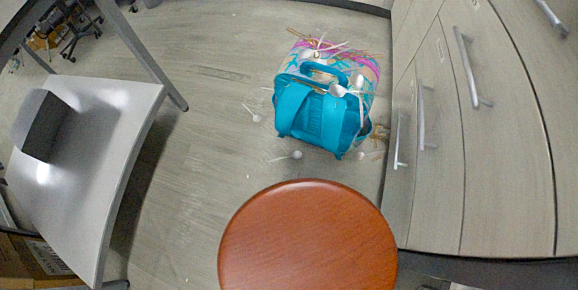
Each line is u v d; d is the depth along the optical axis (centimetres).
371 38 112.9
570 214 8.4
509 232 16.2
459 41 29.5
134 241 72.5
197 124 93.2
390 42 111.9
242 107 95.8
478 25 28.0
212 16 125.5
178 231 75.0
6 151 92.0
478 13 27.5
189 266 69.7
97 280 47.1
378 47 109.9
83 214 54.5
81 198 56.8
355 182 81.7
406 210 48.2
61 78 84.6
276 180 82.8
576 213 7.6
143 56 59.9
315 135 77.5
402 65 76.4
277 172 84.0
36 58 72.0
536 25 13.8
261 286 30.7
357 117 56.8
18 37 17.0
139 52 57.5
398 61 82.7
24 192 56.0
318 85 53.1
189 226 75.9
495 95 23.9
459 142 32.7
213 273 69.0
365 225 34.0
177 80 104.1
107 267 66.6
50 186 58.1
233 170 84.6
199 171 84.7
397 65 83.5
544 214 11.8
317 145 81.1
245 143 89.0
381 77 101.3
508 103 20.8
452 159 34.0
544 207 12.1
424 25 56.3
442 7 43.3
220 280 30.6
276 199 36.0
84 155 63.7
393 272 30.3
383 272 30.5
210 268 69.8
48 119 61.6
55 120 66.0
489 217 20.7
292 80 55.4
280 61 106.0
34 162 62.7
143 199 79.9
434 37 48.6
